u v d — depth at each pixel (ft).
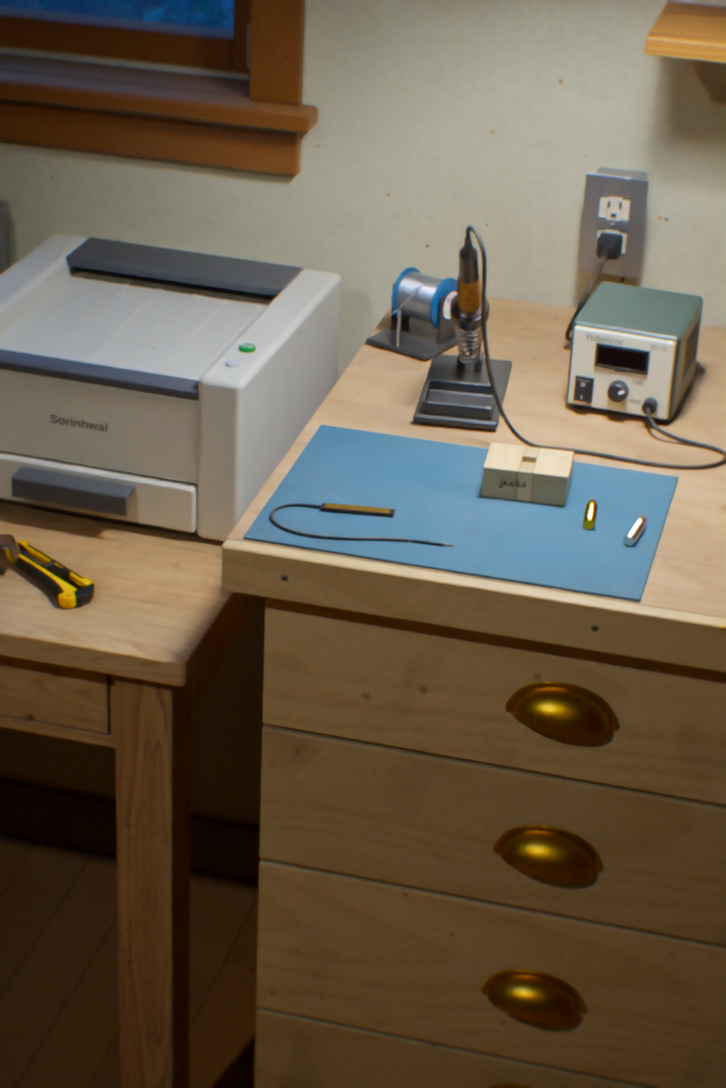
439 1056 7.184
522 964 6.931
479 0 7.859
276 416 7.661
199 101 8.159
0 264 8.655
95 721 7.158
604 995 6.903
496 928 6.895
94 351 7.640
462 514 6.622
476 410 7.168
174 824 7.218
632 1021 6.920
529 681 6.466
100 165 8.525
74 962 9.296
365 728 6.688
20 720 7.244
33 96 8.308
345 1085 7.344
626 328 7.200
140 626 7.008
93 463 7.528
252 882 9.856
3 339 7.709
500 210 8.188
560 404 7.418
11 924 9.509
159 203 8.533
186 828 7.371
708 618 6.128
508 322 8.071
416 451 7.010
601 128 7.951
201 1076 8.693
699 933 6.707
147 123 8.340
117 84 8.319
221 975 9.261
